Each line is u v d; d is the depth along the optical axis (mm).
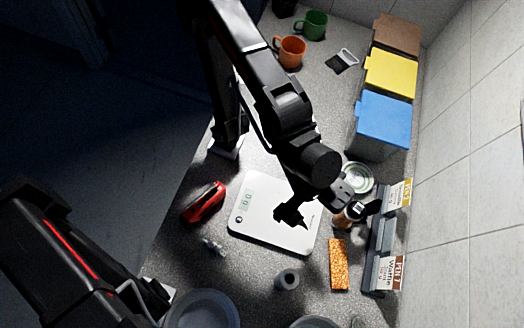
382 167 881
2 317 1356
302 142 444
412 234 802
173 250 709
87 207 1596
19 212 321
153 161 1752
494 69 700
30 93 1820
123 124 1821
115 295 331
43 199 367
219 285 692
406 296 734
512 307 462
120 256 1522
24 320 1362
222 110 657
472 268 562
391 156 901
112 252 1524
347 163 843
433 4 993
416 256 750
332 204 470
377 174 869
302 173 443
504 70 663
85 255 434
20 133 1710
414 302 695
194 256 711
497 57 703
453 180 707
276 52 1007
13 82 1835
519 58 631
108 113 1837
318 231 777
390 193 813
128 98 1899
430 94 978
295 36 955
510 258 492
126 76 1964
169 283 680
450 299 589
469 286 556
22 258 304
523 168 527
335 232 782
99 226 1566
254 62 445
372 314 712
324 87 974
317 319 651
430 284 662
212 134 779
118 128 1806
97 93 1883
